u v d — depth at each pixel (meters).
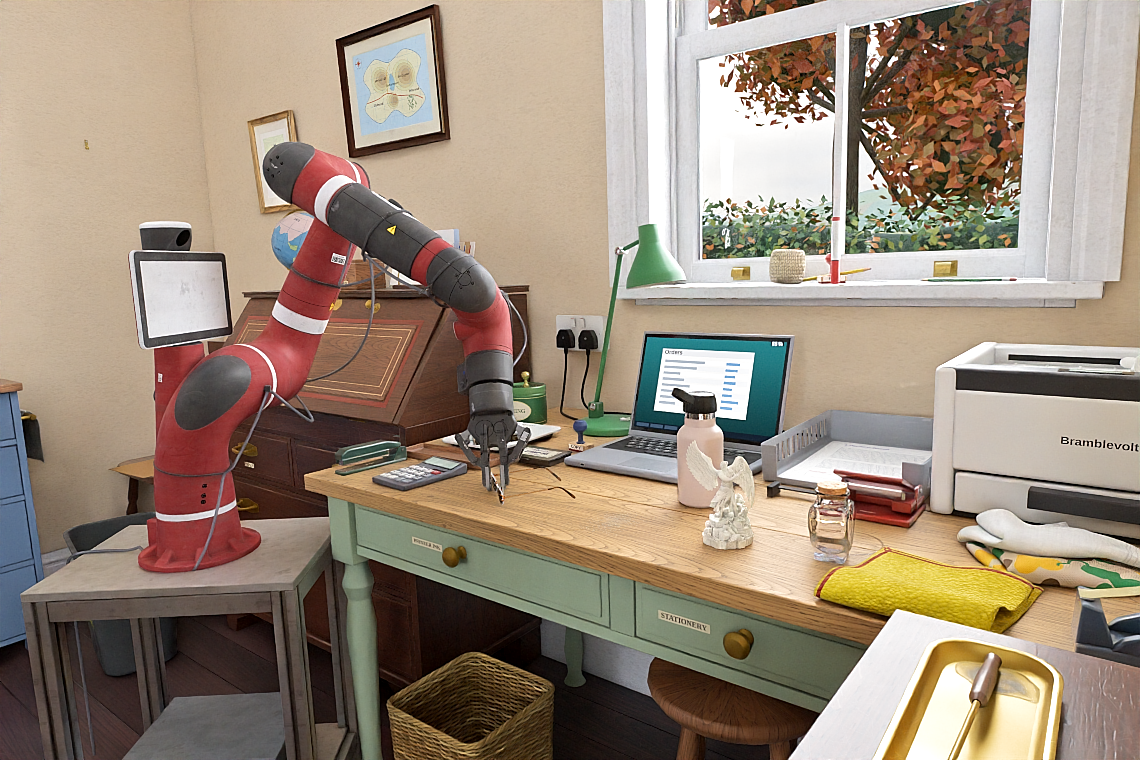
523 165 1.994
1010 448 0.999
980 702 0.499
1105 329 1.260
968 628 0.641
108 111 2.727
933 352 1.431
